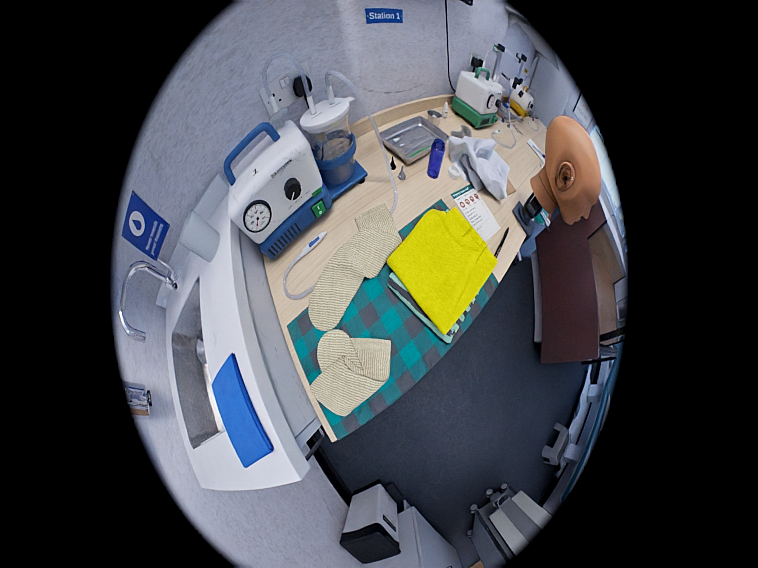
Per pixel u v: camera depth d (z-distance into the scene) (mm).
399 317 328
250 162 242
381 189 415
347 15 154
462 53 317
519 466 565
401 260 319
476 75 303
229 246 259
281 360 292
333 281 356
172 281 221
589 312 272
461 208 377
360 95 391
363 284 353
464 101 427
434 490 704
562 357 469
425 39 263
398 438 867
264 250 335
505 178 388
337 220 403
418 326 319
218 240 273
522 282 1006
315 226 407
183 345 283
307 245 379
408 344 313
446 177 410
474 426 805
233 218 228
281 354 303
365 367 306
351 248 364
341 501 657
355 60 284
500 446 700
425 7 144
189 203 240
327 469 798
